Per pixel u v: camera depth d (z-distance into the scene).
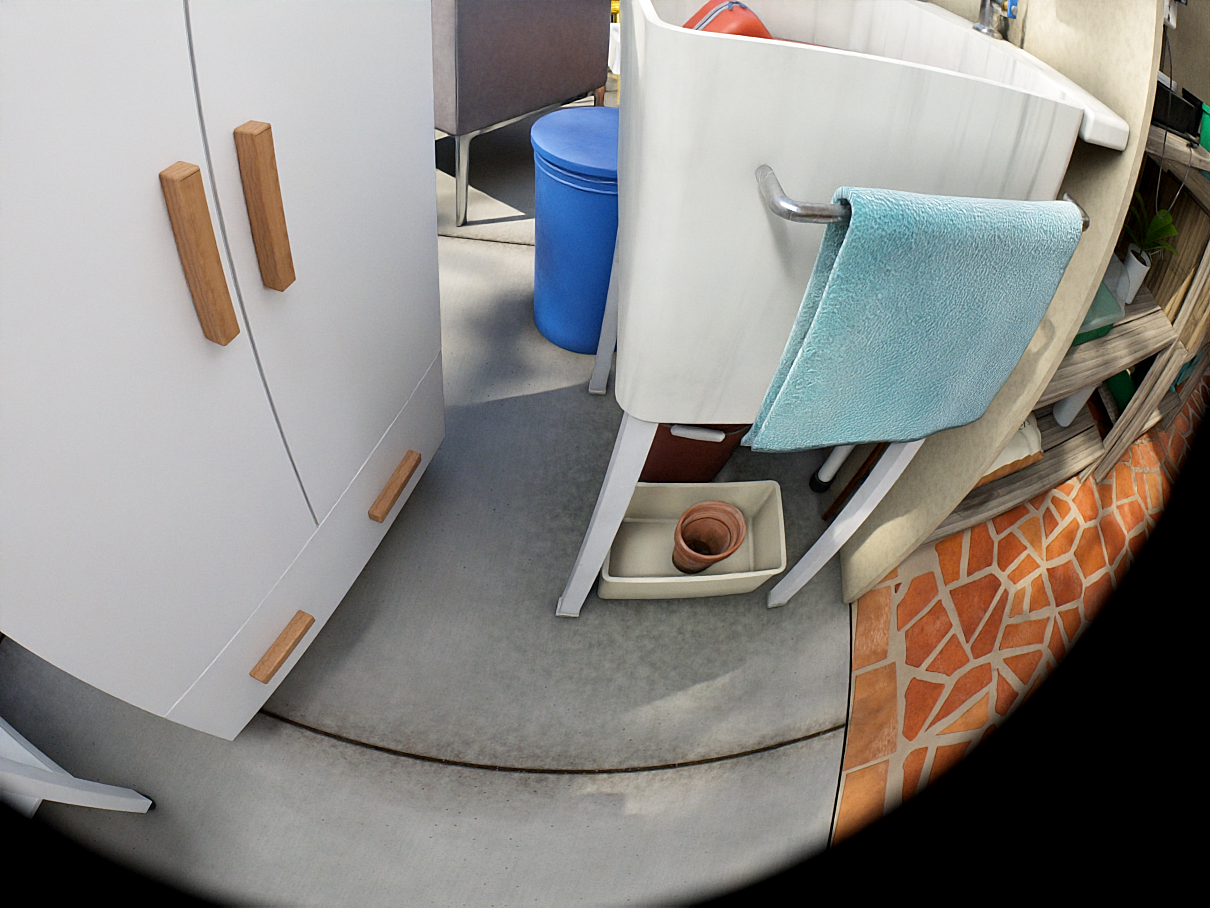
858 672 0.367
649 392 0.440
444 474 0.960
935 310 0.262
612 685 0.520
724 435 0.756
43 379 0.240
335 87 0.493
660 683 0.505
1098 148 0.264
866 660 0.383
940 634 0.332
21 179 0.228
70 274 0.262
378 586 0.728
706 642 0.560
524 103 1.760
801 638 0.500
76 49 0.252
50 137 0.244
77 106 0.258
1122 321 0.351
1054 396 0.342
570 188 1.097
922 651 0.323
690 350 0.409
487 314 1.395
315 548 0.543
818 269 0.304
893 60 0.281
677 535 0.689
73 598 0.220
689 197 0.354
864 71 0.288
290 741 0.411
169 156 0.329
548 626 0.648
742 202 0.346
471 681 0.555
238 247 0.401
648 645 0.583
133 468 0.302
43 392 0.238
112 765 0.232
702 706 0.436
